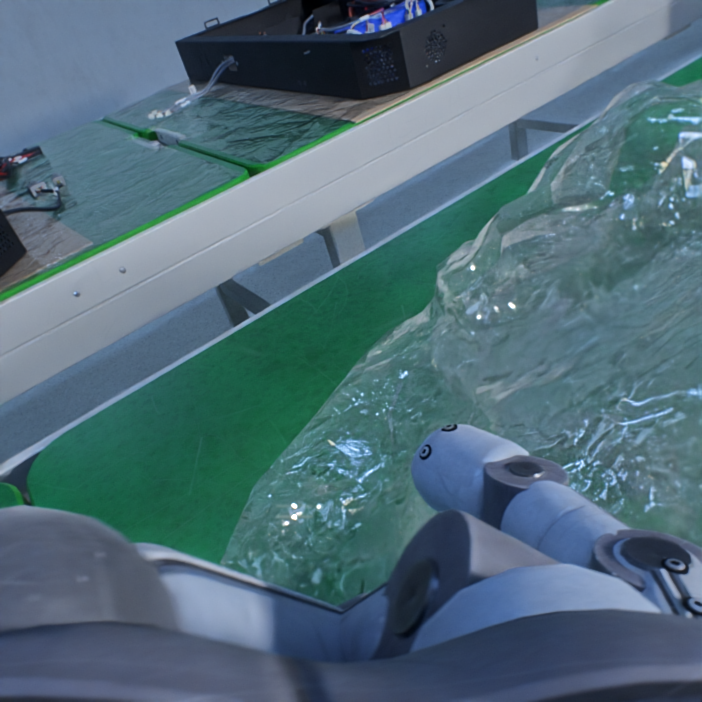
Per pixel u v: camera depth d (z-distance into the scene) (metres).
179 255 0.941
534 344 0.473
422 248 0.638
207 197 0.951
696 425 0.375
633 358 0.434
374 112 1.050
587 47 1.273
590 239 0.570
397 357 0.505
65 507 0.464
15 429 2.086
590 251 0.554
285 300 0.639
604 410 0.404
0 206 1.197
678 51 3.344
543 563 0.051
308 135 1.054
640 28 1.342
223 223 0.963
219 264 0.984
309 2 1.882
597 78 3.338
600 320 0.476
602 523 0.101
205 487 0.443
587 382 0.427
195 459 0.469
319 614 0.061
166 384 0.561
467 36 1.121
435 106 1.110
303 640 0.052
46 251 0.922
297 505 0.407
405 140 1.100
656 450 0.369
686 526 0.326
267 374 0.533
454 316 0.529
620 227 0.573
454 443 0.135
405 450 0.421
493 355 0.476
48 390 2.233
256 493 0.425
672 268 0.504
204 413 0.512
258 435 0.473
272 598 0.054
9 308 0.834
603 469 0.368
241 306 2.092
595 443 0.384
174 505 0.436
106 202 1.050
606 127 0.760
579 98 3.171
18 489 0.544
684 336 0.438
